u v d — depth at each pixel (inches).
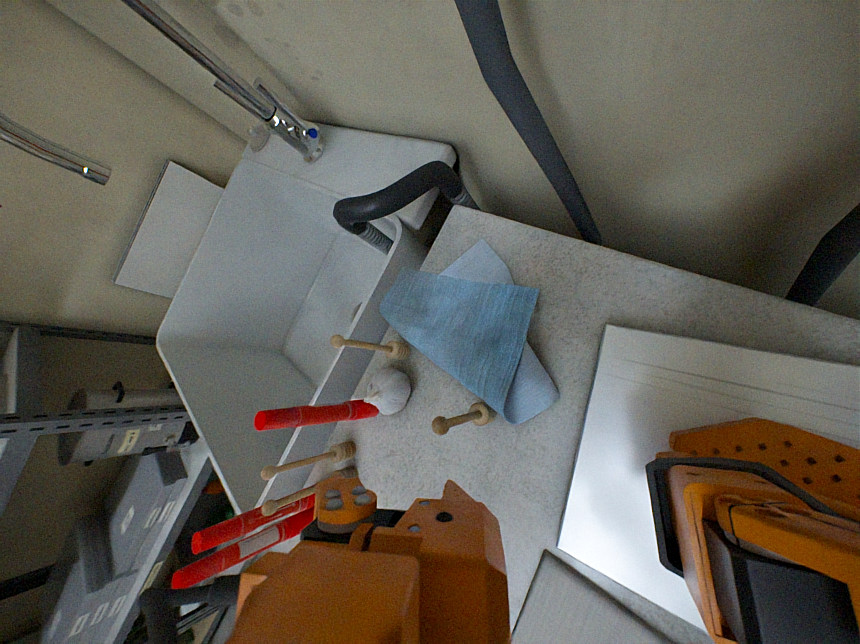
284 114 15.66
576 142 10.28
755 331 7.91
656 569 7.49
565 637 8.44
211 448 19.36
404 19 9.14
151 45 24.25
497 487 10.35
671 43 6.26
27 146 11.77
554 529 9.26
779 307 7.78
